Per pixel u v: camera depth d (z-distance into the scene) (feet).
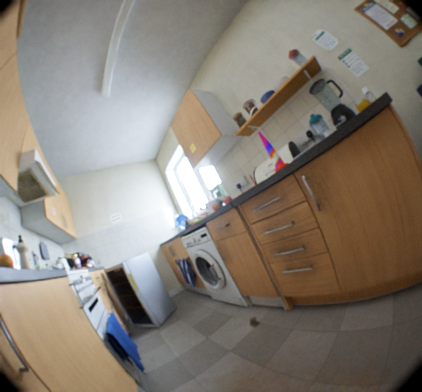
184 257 5.999
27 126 1.923
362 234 1.422
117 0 1.382
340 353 0.829
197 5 2.467
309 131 3.027
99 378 0.562
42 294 0.747
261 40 3.063
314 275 2.103
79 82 3.157
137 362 1.623
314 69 2.295
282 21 2.296
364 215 1.385
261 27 2.826
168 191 9.968
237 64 4.003
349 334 1.033
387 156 1.003
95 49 2.505
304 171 1.999
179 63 4.641
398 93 1.066
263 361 1.527
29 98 2.101
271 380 1.030
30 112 2.505
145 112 6.289
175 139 7.916
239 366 1.607
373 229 1.281
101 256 6.306
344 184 1.568
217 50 4.324
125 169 8.992
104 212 7.315
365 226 1.381
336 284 1.764
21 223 2.274
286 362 1.277
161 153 9.607
